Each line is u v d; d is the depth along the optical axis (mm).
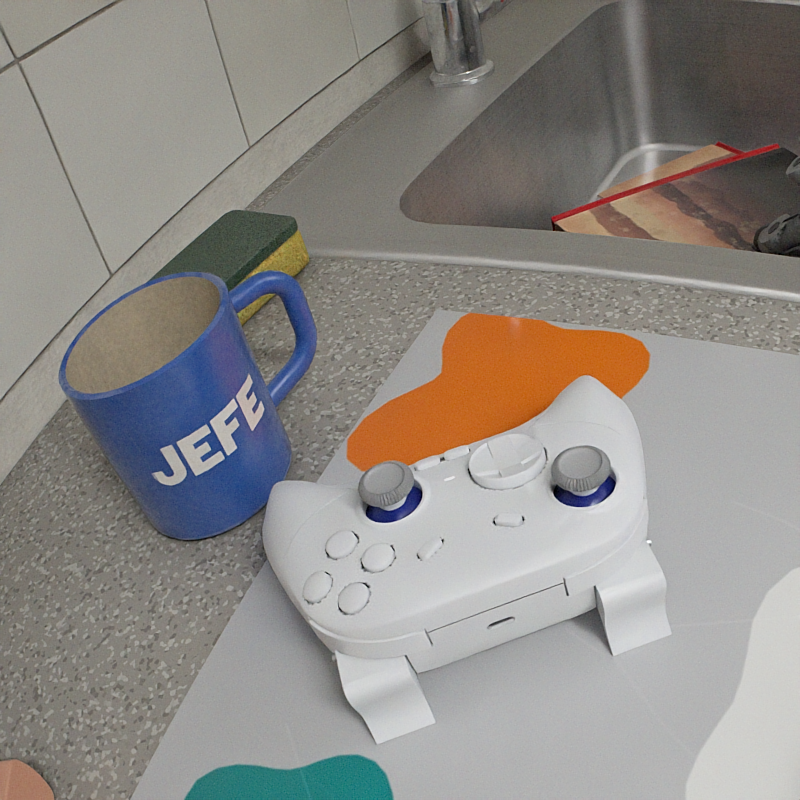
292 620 337
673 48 794
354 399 413
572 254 464
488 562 280
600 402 333
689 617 327
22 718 319
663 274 448
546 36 689
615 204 676
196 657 331
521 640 325
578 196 792
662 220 657
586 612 331
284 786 296
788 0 725
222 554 362
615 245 469
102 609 349
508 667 319
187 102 458
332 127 616
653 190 686
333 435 399
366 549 288
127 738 311
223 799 294
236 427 339
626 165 862
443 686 316
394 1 623
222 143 503
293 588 291
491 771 296
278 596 344
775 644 318
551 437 318
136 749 308
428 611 273
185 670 328
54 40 345
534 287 455
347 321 451
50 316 411
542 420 329
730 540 346
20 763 275
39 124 355
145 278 482
